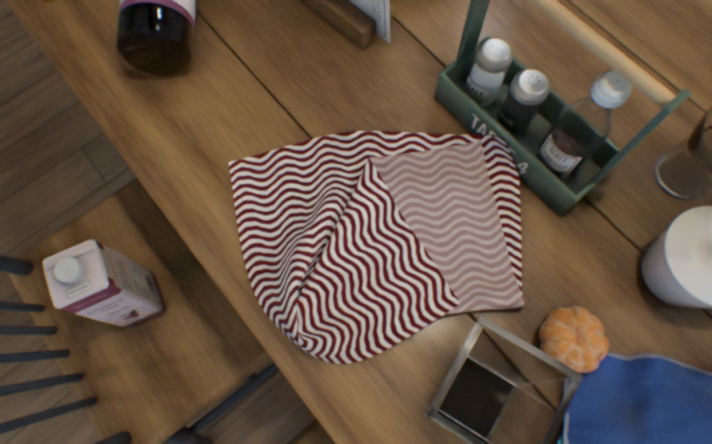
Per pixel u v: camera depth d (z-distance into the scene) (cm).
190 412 75.4
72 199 136.8
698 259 42.4
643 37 58.2
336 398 47.0
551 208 52.0
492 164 53.5
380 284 49.8
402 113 56.2
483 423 45.5
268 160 54.8
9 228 134.7
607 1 60.0
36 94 147.8
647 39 58.1
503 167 52.9
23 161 141.0
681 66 56.8
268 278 50.1
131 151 55.9
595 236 51.0
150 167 55.2
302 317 48.4
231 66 59.0
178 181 54.6
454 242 51.1
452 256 50.6
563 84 56.6
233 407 118.4
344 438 45.8
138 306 72.4
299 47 59.5
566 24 38.8
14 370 122.9
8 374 122.6
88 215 85.7
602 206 51.9
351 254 50.2
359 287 49.8
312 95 57.3
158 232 84.3
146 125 56.9
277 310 48.1
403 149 54.7
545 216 51.8
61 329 79.7
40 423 118.8
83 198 136.7
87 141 142.3
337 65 58.5
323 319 48.3
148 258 82.9
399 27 59.9
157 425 74.7
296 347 48.6
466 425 45.5
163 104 57.7
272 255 51.2
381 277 50.1
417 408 46.4
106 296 64.4
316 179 53.9
